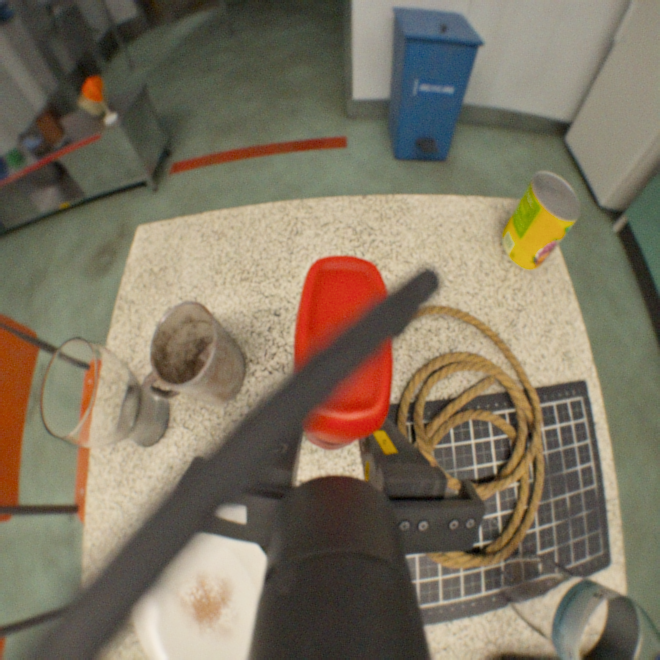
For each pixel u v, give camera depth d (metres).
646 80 0.831
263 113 1.709
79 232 1.465
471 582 0.251
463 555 0.249
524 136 1.587
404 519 0.118
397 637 0.055
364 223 0.415
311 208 0.429
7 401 0.406
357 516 0.092
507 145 1.546
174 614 0.241
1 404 0.391
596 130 1.239
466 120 1.611
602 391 1.011
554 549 0.252
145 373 0.349
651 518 0.794
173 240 0.424
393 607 0.063
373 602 0.063
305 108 1.701
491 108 1.516
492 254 0.392
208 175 1.521
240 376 0.326
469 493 0.129
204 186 1.490
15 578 0.770
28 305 1.299
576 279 1.206
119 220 1.460
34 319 1.259
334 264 0.148
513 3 0.986
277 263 0.397
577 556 0.245
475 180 1.431
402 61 1.044
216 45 2.257
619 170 1.133
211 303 0.381
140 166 1.338
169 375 0.276
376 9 1.098
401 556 0.087
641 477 0.862
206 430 0.323
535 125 1.568
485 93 1.442
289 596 0.066
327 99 1.730
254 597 0.252
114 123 1.107
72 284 1.322
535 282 0.374
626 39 0.866
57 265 1.386
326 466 0.306
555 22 1.010
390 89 1.473
